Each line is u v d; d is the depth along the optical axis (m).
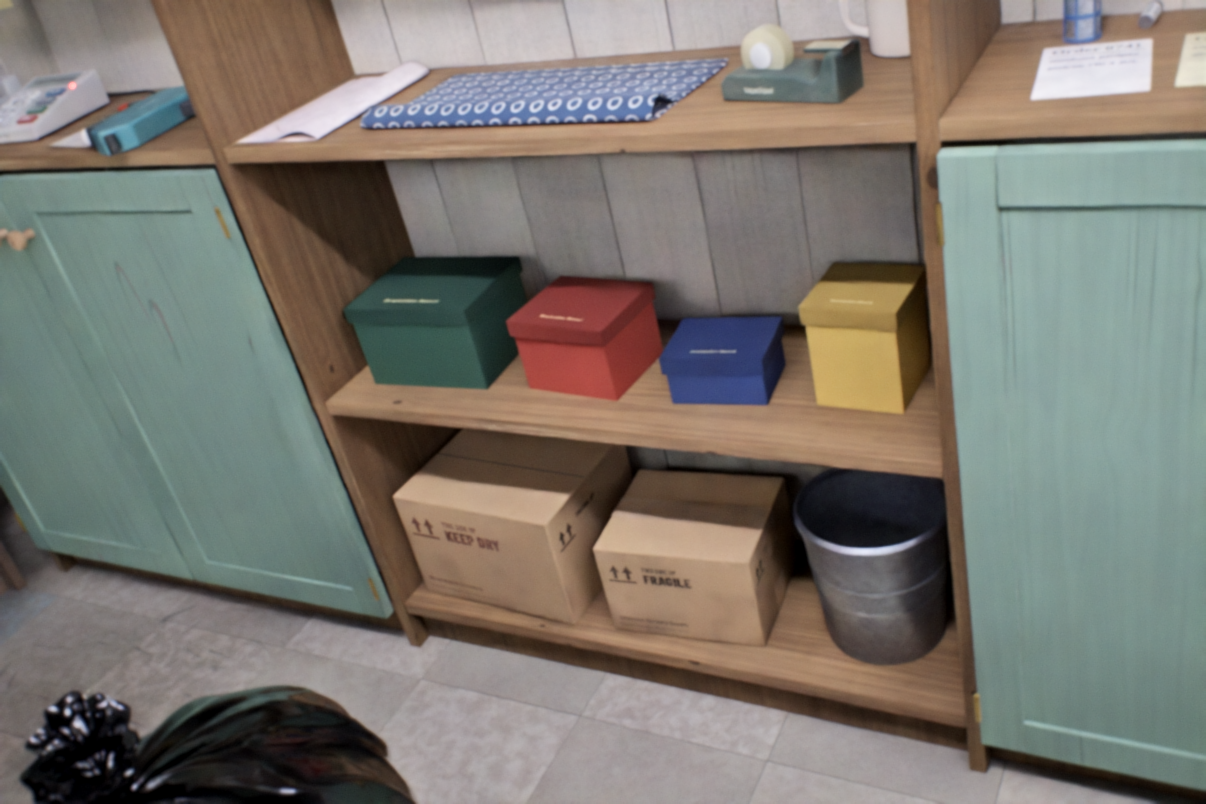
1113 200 1.047
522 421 1.581
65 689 2.104
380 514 1.878
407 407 1.681
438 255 1.886
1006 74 1.167
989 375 1.197
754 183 1.559
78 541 2.283
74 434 2.080
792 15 1.413
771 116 1.209
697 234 1.643
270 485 1.897
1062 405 1.186
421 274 1.747
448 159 1.769
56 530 2.312
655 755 1.691
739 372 1.468
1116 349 1.129
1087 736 1.406
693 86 1.343
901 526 1.680
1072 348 1.148
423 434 1.960
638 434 1.496
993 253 1.124
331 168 1.727
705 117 1.251
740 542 1.646
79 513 2.232
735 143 1.208
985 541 1.314
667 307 1.737
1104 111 1.035
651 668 1.793
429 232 1.868
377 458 1.861
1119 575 1.268
